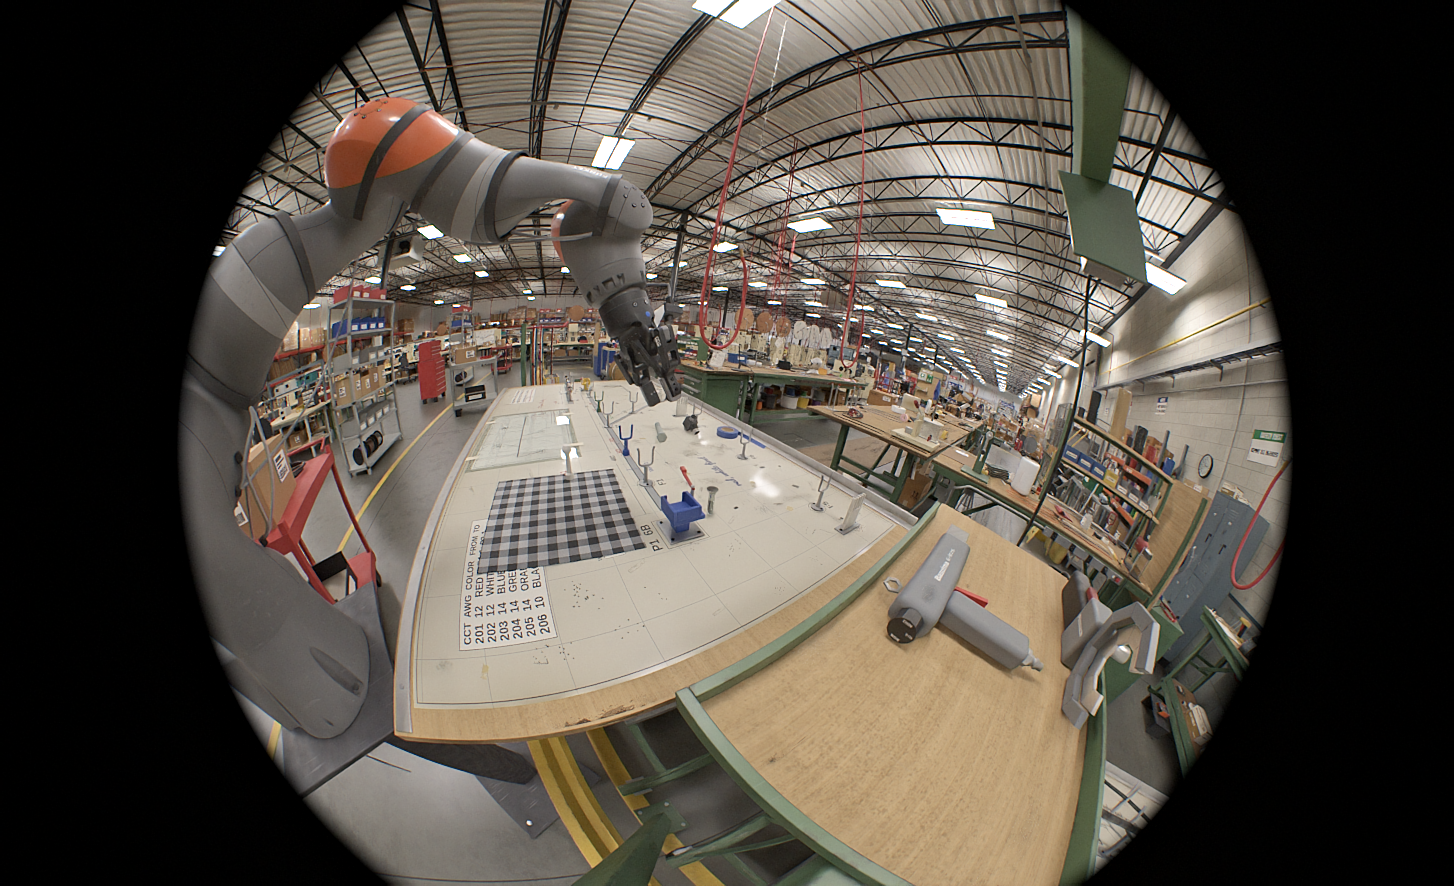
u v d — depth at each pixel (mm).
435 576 206
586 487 504
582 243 262
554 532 371
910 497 2510
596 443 702
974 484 1122
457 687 104
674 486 567
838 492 636
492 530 329
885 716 101
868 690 122
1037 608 150
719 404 3494
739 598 330
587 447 671
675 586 333
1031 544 1890
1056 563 1496
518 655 180
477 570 252
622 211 243
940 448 1576
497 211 154
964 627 143
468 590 219
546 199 182
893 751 75
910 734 83
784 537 461
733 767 69
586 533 388
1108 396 2712
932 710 95
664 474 606
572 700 160
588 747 507
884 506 583
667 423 928
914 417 2567
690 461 685
